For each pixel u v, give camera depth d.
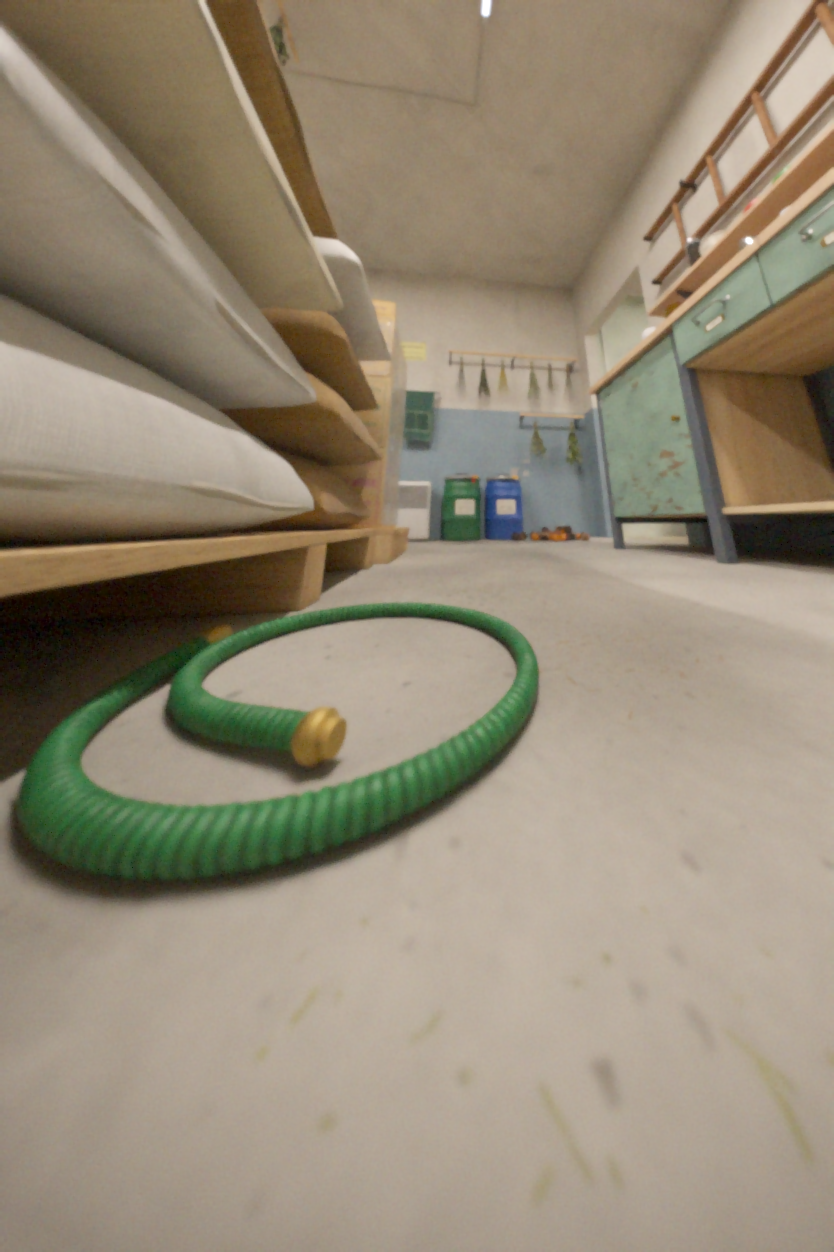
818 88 1.238
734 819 0.135
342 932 0.099
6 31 0.162
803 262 0.741
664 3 1.645
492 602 0.513
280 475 0.427
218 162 0.330
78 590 0.438
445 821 0.135
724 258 1.496
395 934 0.098
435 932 0.098
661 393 1.237
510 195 2.598
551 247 3.091
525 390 3.172
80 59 0.251
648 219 2.265
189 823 0.117
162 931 0.099
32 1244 0.056
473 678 0.261
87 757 0.175
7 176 0.178
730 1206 0.059
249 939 0.097
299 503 0.458
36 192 0.186
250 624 0.411
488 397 3.091
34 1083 0.072
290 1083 0.072
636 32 1.741
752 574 0.756
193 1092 0.071
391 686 0.249
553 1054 0.076
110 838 0.114
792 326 0.885
